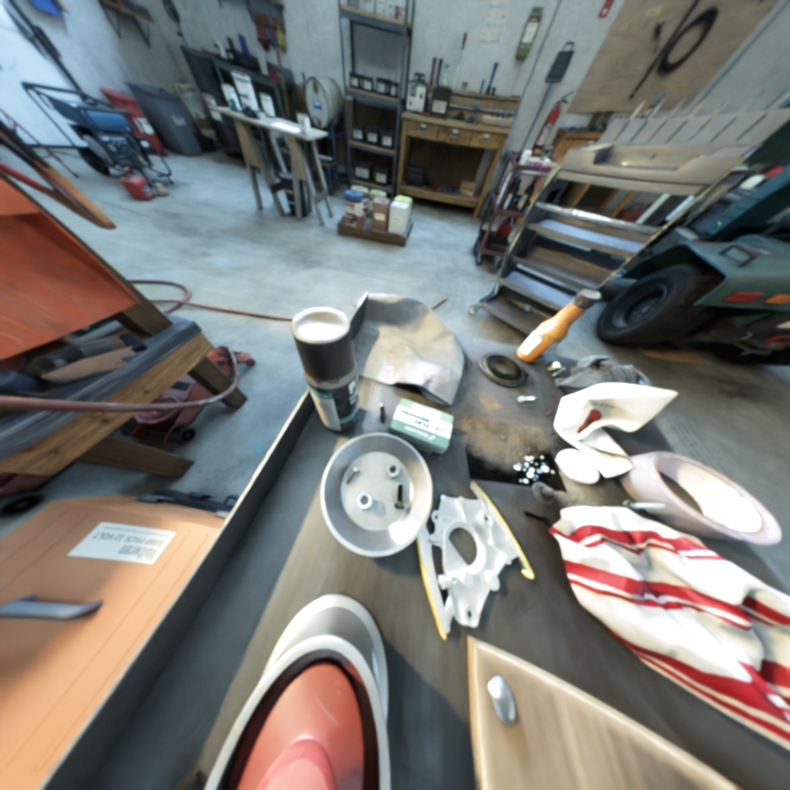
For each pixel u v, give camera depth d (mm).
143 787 183
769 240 1619
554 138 3411
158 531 592
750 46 2985
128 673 172
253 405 1289
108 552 568
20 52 2915
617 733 201
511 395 420
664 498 298
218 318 1705
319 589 235
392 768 189
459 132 3200
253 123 2408
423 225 3423
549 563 268
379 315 465
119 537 584
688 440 1443
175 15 3465
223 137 4010
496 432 367
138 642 497
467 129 3167
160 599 527
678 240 2084
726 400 1676
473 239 3266
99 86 3362
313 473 301
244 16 3493
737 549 307
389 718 199
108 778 185
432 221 3569
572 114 3312
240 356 1375
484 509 286
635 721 218
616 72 3089
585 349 1918
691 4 2854
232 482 1040
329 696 157
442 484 309
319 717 152
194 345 881
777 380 1834
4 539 582
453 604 231
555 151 3210
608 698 221
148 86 3581
